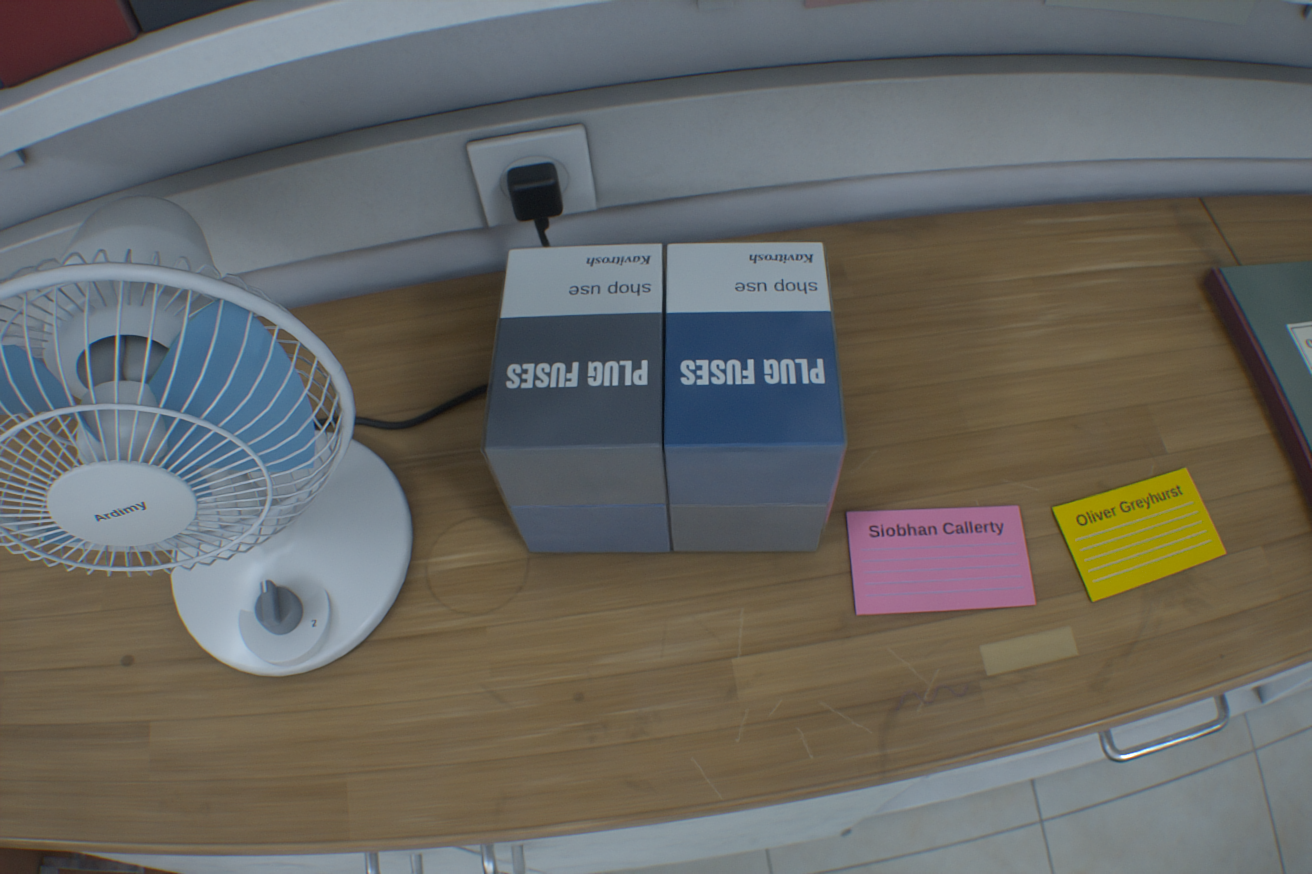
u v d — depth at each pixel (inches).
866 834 52.47
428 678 23.12
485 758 22.00
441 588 24.37
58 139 21.81
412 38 22.03
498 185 25.26
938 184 29.72
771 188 29.05
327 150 23.86
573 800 21.39
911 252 29.39
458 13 11.52
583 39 23.00
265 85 22.30
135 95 11.39
